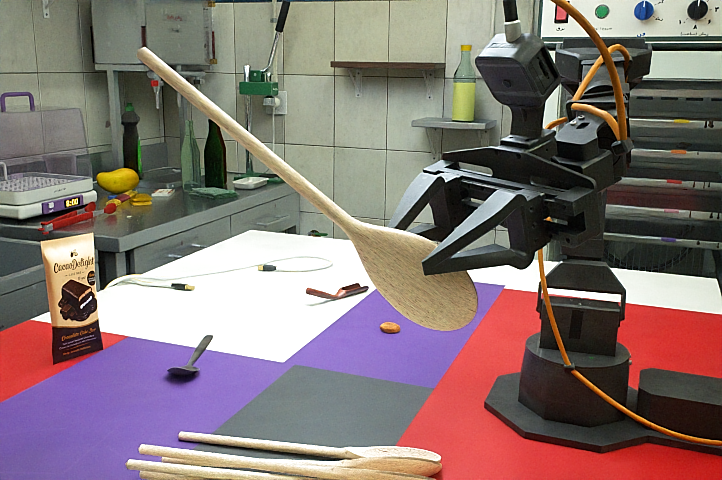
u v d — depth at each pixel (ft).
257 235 6.063
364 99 8.603
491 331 3.981
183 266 5.136
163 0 7.911
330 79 8.703
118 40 7.799
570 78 2.727
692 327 4.090
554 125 3.014
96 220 6.565
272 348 3.706
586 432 2.849
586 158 1.810
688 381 2.962
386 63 7.960
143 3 7.639
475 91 8.115
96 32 7.879
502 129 8.091
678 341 3.881
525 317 4.206
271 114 9.080
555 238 1.675
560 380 2.890
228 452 2.728
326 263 5.259
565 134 1.879
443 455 2.727
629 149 1.834
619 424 2.917
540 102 1.718
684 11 5.519
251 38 8.966
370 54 8.464
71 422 2.940
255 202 7.946
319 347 3.727
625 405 2.938
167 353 3.628
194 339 3.812
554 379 2.901
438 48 8.165
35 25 7.581
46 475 2.571
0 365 3.470
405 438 2.844
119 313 4.183
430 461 2.447
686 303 4.496
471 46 7.641
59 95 7.967
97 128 8.548
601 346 2.962
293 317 4.153
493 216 1.597
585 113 1.991
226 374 3.396
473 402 3.151
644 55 2.664
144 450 2.473
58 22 7.859
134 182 7.884
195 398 3.154
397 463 2.436
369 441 2.818
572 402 2.890
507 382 3.278
